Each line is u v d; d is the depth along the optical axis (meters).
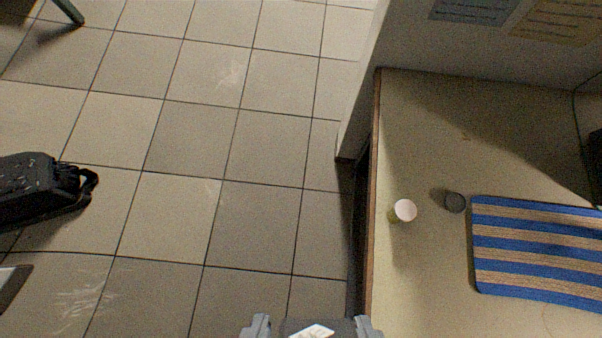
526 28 0.639
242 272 1.328
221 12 1.780
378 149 0.718
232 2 1.809
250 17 1.781
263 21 1.777
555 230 0.676
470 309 0.616
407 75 0.792
